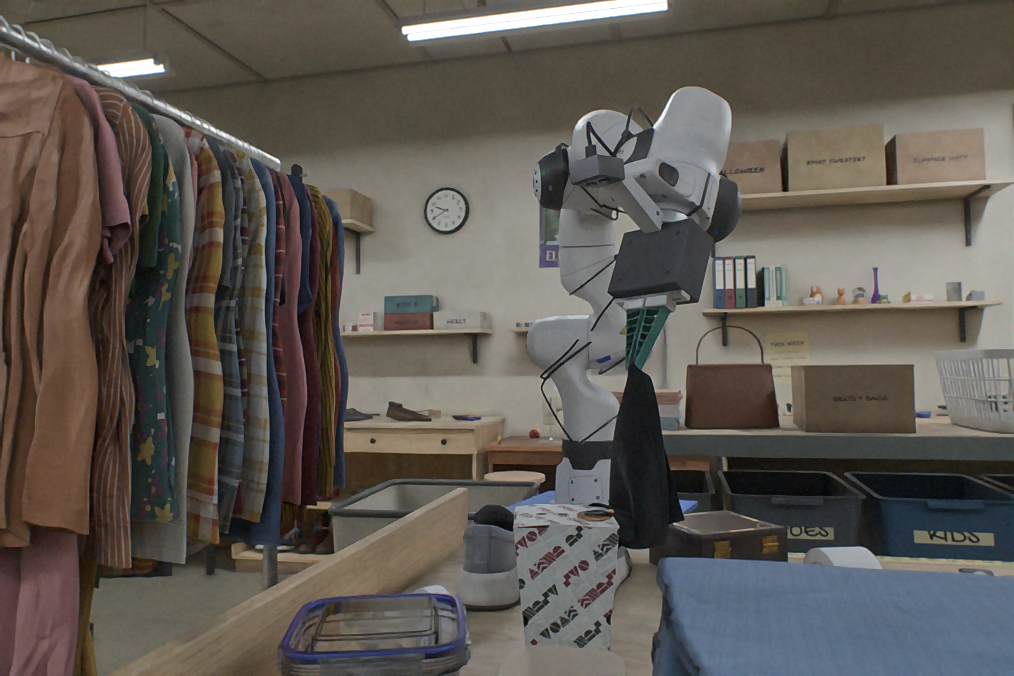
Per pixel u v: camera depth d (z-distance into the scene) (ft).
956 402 7.752
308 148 16.472
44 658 3.019
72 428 2.950
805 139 13.049
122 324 3.141
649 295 2.675
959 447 6.640
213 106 17.101
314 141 16.446
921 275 13.434
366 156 16.132
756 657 1.201
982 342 13.148
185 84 16.983
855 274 13.697
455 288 15.507
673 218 2.713
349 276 16.087
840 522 6.951
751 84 14.301
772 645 1.252
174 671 1.825
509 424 15.094
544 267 15.075
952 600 1.474
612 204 4.412
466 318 14.674
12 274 3.063
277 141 16.664
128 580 13.691
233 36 14.577
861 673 1.139
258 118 16.807
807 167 13.018
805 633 1.311
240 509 3.889
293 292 4.477
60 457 2.953
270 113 16.741
